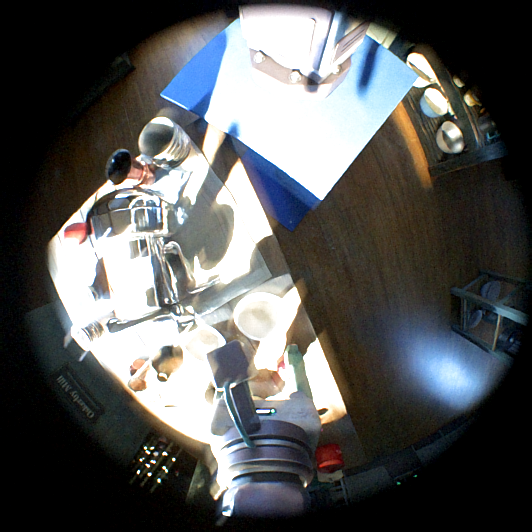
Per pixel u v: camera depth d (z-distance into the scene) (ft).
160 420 1.801
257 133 1.031
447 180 3.482
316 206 3.732
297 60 0.702
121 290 1.389
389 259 3.942
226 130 1.027
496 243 3.769
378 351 4.487
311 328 1.425
